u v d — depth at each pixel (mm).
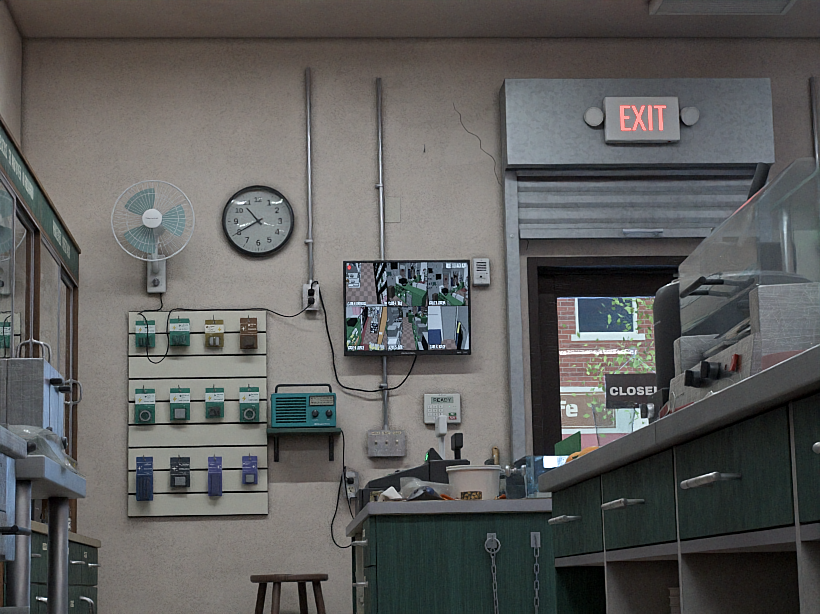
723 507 2508
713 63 8075
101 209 7780
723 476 2406
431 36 7980
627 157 7768
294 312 7763
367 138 7911
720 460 2522
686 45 8081
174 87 7890
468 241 7866
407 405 7730
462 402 7748
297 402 7552
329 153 7889
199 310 7727
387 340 7678
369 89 7948
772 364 2282
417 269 7694
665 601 3436
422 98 7958
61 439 3558
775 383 2136
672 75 8053
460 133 7943
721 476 2406
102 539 7551
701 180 7905
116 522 7566
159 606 7522
